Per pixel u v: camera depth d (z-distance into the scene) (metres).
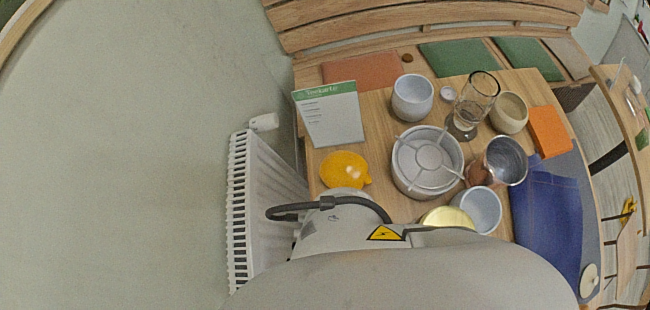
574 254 0.206
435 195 0.318
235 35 0.719
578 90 0.663
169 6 0.369
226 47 0.642
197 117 0.460
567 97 0.735
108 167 0.221
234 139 0.528
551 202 0.272
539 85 0.376
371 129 0.445
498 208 0.257
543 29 0.734
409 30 0.902
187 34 0.442
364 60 0.865
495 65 0.705
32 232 0.077
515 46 0.716
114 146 0.237
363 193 0.233
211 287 0.365
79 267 0.131
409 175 0.381
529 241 0.250
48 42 0.102
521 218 0.274
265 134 0.852
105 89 0.223
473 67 0.725
